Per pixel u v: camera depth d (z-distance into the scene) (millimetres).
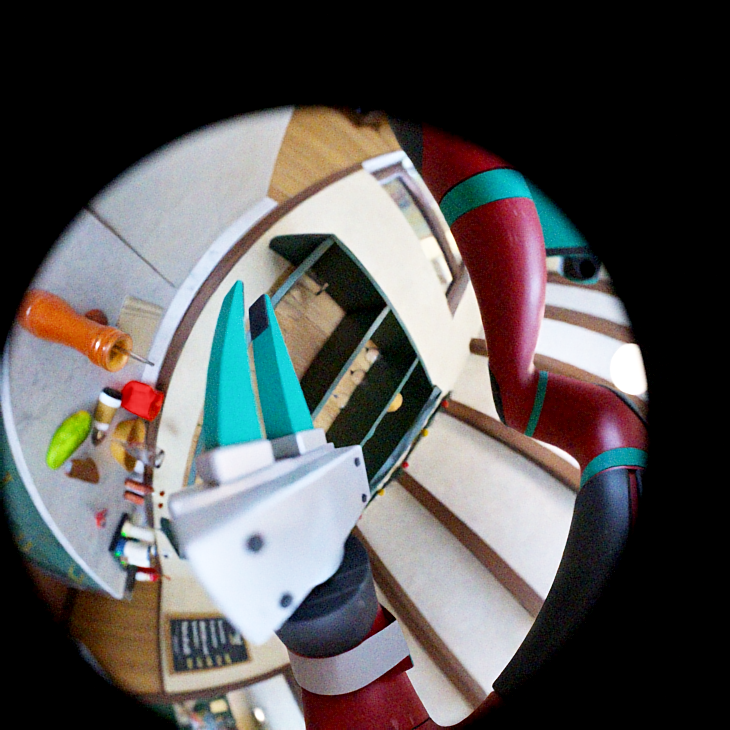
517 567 429
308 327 582
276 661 667
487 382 1103
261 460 57
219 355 55
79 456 125
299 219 309
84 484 140
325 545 53
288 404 81
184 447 584
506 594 378
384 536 1452
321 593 54
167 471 580
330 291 509
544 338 550
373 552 1406
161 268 156
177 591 839
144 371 346
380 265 534
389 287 618
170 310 305
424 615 742
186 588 938
